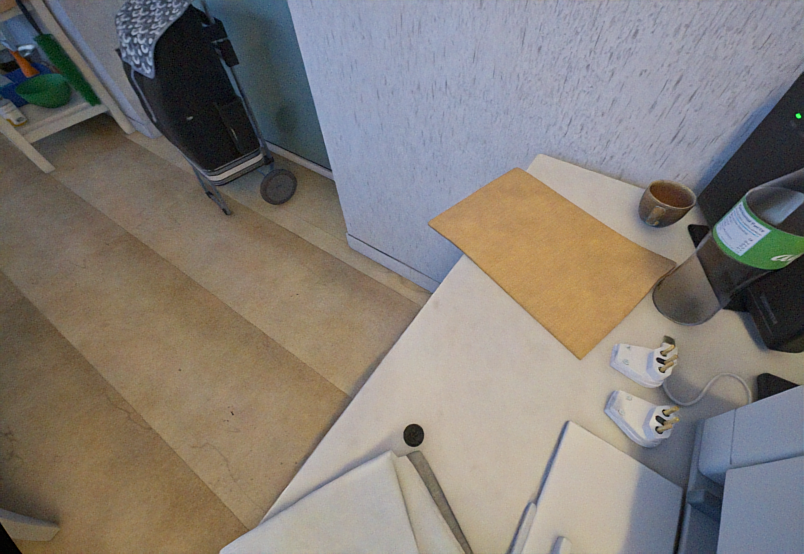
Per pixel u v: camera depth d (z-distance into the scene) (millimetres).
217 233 1536
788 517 220
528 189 588
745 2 411
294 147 1778
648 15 465
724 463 299
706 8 431
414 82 744
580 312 444
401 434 362
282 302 1316
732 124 494
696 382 393
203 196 1687
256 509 924
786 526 218
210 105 1221
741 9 416
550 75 582
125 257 1457
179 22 1066
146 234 1536
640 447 353
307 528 300
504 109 671
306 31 816
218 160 1344
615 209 564
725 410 374
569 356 412
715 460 310
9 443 1026
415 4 629
